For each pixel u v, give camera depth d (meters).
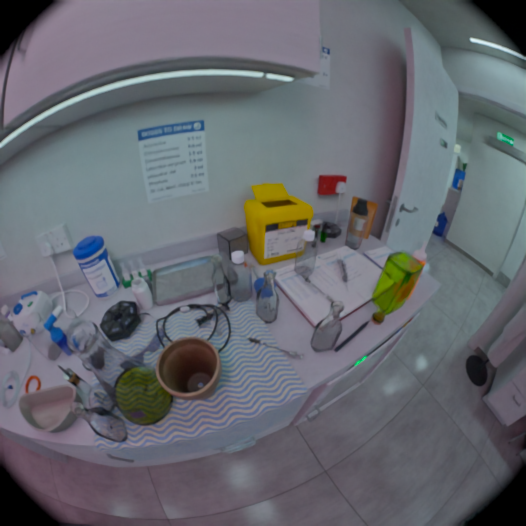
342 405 0.993
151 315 0.485
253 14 0.171
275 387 0.347
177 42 0.170
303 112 0.621
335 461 0.698
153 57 0.171
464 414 0.655
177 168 0.562
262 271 0.651
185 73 0.249
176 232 0.677
